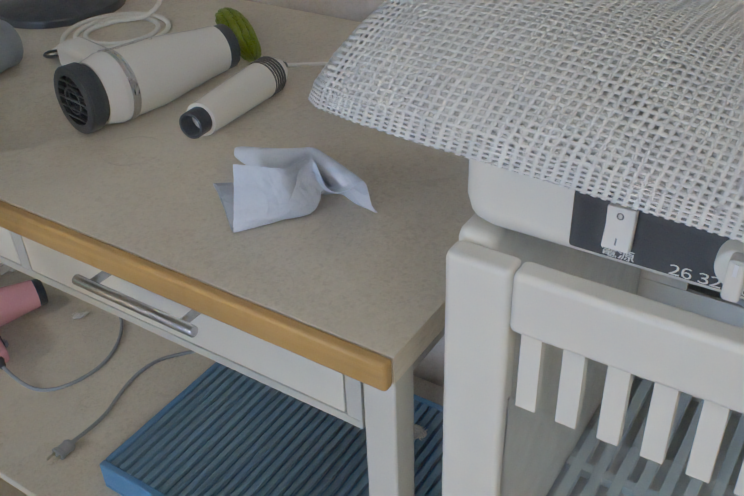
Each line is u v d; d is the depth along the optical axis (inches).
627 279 35.73
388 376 24.77
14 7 50.34
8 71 43.95
